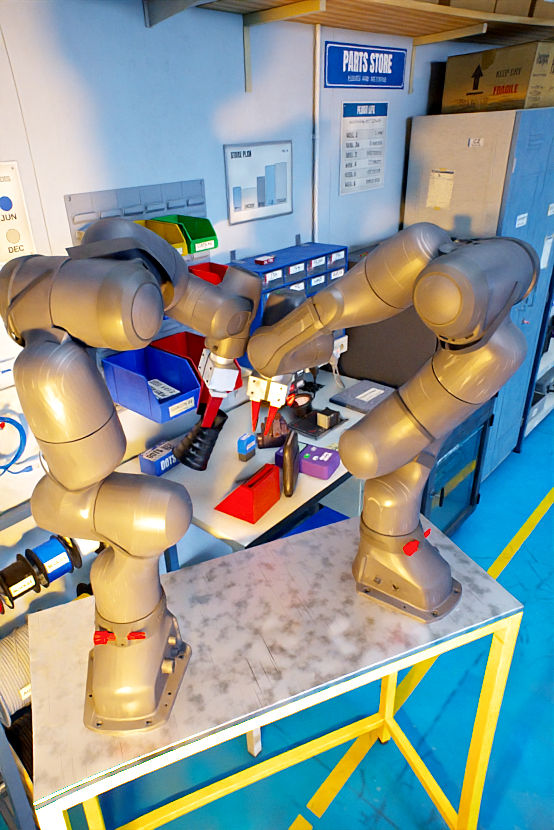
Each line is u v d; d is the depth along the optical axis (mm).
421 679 2028
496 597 1121
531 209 2388
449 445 2224
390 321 2019
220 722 907
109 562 893
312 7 1441
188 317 1059
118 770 854
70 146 1333
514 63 2133
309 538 1299
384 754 1794
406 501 1049
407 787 1706
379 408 970
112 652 918
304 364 1098
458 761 1769
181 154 1567
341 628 1066
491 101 2219
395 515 1060
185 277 851
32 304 679
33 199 1305
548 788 1707
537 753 1790
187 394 1502
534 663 2071
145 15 1374
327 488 1552
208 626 1082
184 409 1512
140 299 661
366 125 2131
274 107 1770
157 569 924
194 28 1486
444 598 1104
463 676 2033
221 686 965
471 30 2059
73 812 1685
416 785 1710
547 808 1665
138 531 813
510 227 2277
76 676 994
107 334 664
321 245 2010
